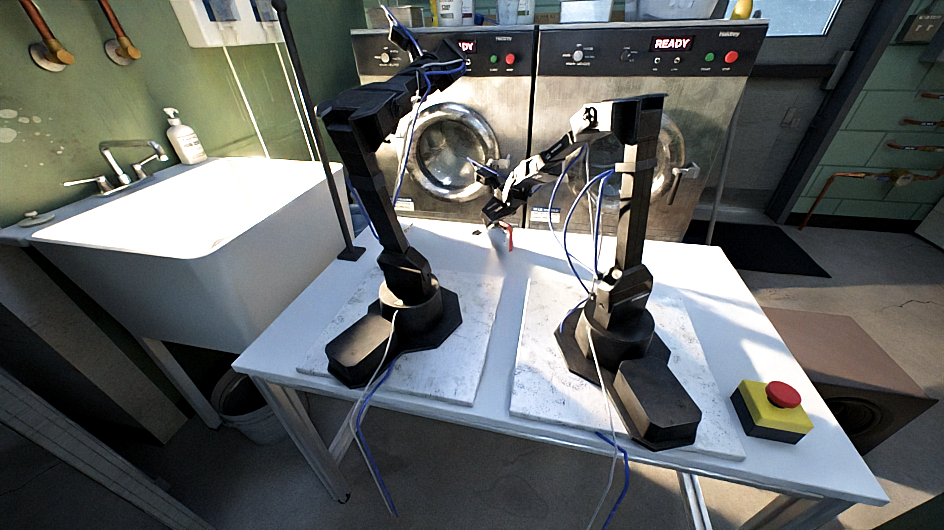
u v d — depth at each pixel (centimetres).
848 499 46.4
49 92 86.8
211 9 116.0
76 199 93.8
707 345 66.6
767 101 217.7
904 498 104.8
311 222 100.4
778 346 66.0
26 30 82.1
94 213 89.3
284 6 62.4
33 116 84.5
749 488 107.9
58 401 120.0
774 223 245.3
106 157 94.9
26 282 86.1
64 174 91.0
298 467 116.2
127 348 109.3
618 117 44.7
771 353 64.7
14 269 83.9
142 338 99.5
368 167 46.5
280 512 105.4
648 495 107.0
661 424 46.9
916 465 112.3
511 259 92.4
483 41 135.6
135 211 98.1
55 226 82.4
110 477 72.7
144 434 120.4
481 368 61.7
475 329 69.4
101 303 88.8
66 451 65.3
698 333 69.2
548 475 112.4
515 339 69.0
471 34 135.1
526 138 155.2
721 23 118.6
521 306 77.0
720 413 53.5
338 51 199.4
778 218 242.6
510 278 85.5
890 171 208.7
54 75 87.4
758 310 74.2
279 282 90.9
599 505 50.8
